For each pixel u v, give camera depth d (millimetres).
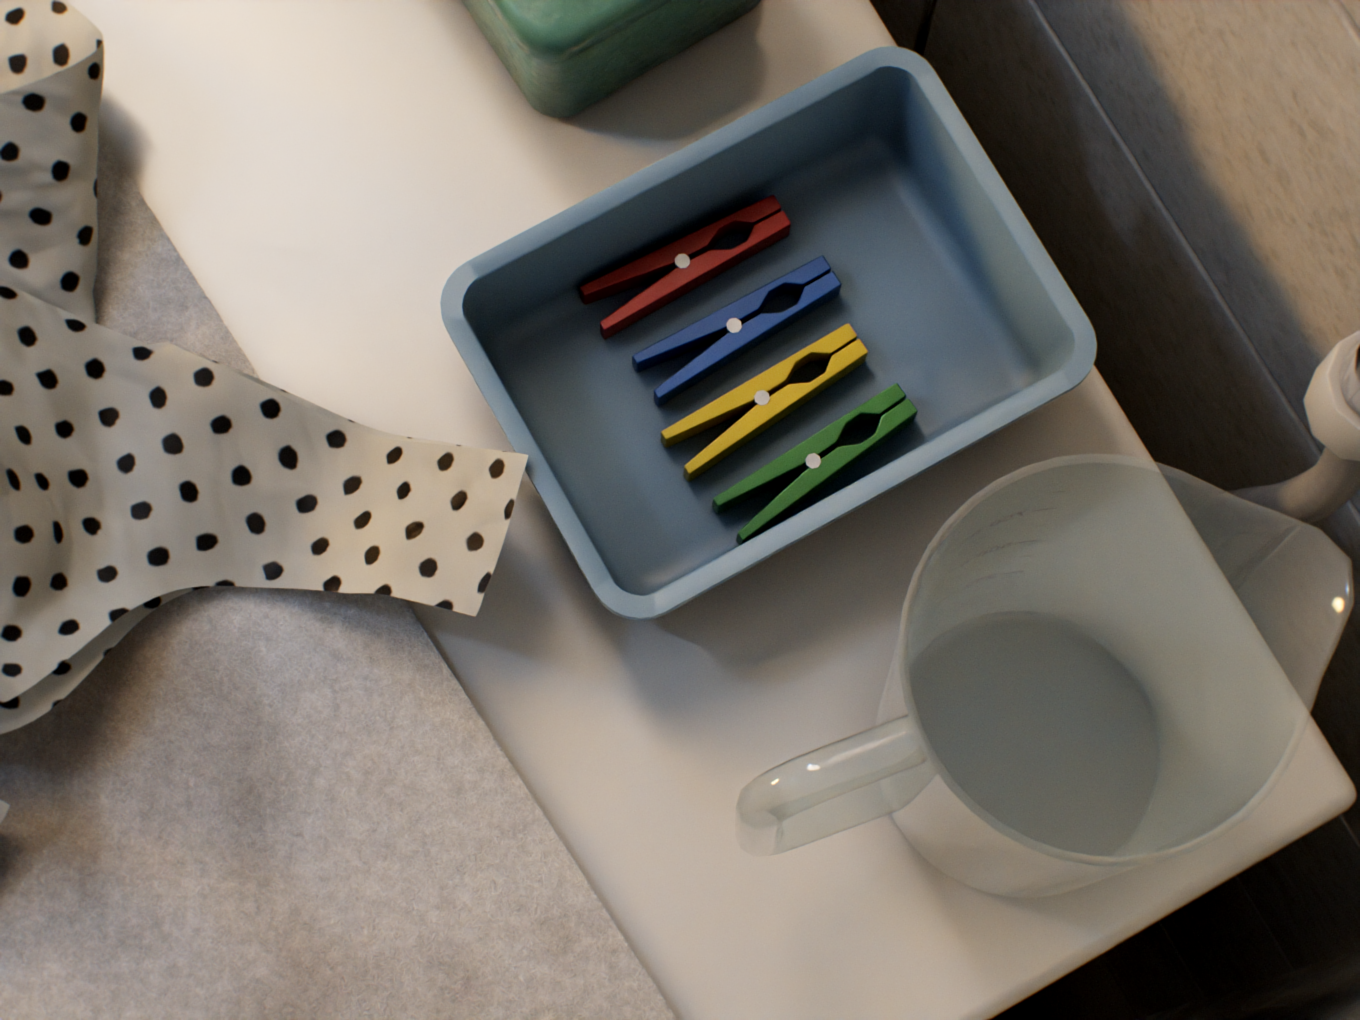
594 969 840
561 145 911
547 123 912
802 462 870
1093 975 1691
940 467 886
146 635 863
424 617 871
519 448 833
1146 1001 1632
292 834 849
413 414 887
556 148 910
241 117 911
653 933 848
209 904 843
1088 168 1001
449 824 850
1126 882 855
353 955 840
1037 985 849
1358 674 1003
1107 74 936
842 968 847
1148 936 1540
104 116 910
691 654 870
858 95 876
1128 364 1071
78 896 842
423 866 847
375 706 859
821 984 845
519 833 850
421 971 839
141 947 839
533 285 872
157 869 845
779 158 887
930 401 889
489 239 902
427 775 854
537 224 851
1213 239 921
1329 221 826
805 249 900
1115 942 853
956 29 1061
